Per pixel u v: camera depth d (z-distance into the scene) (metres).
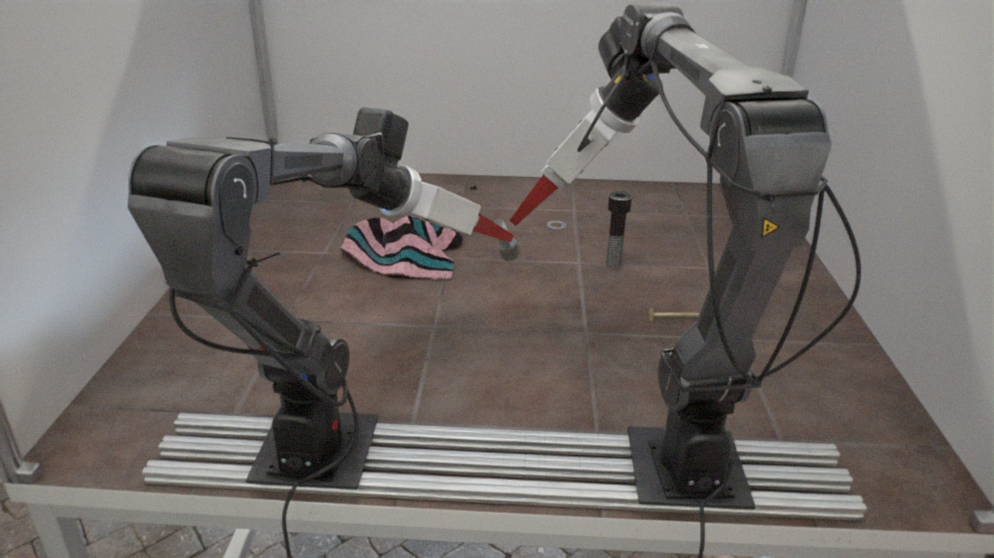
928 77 1.040
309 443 0.827
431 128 1.714
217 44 1.431
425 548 1.833
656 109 1.664
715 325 0.735
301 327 0.772
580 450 0.926
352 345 1.135
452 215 0.970
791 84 0.674
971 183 0.930
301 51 1.647
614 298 1.269
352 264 1.362
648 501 0.828
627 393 1.041
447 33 1.612
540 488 0.856
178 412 0.990
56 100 0.946
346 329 1.173
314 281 1.305
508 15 1.587
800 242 0.663
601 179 1.748
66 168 0.974
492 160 1.742
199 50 1.354
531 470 0.891
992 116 0.890
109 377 1.054
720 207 1.615
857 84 1.271
